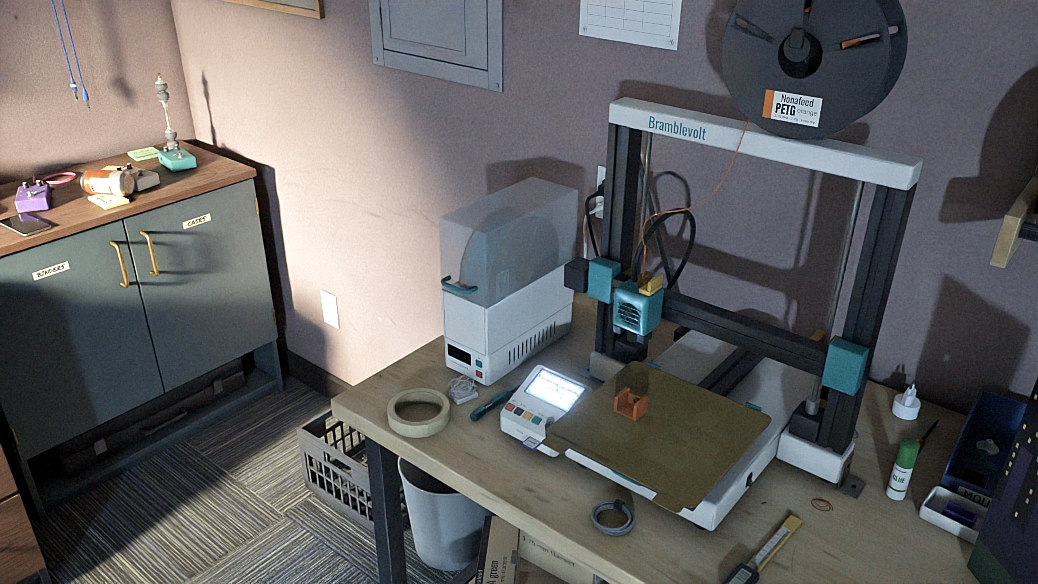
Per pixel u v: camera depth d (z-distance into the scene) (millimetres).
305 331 2684
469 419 1335
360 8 1951
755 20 965
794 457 1211
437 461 1244
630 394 1197
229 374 2613
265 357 2721
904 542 1104
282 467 2419
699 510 1094
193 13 2417
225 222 2357
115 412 2267
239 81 2394
